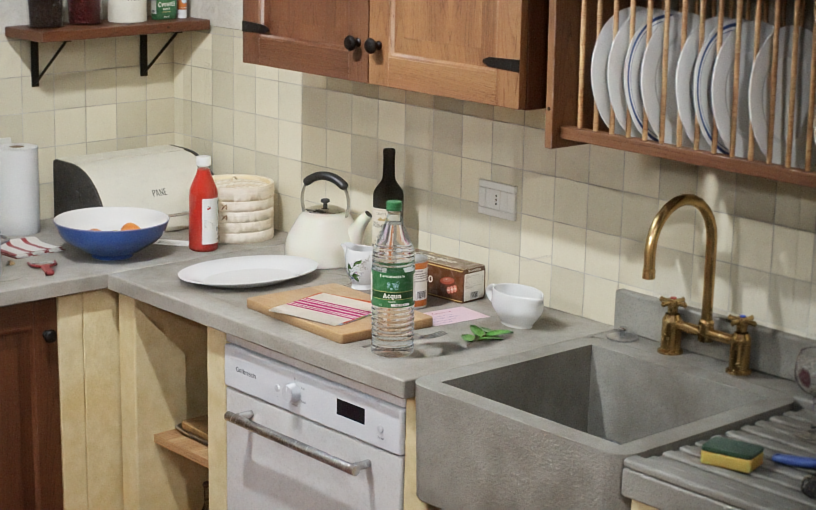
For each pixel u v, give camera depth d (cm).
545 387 358.1
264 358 379.4
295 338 367.4
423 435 338.1
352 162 439.8
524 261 397.0
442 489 336.4
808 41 313.3
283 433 378.2
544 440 311.7
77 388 426.2
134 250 430.5
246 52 412.3
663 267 364.5
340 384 361.5
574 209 382.3
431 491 339.1
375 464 354.8
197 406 437.1
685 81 317.9
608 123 335.1
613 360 360.4
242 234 451.5
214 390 397.1
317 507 372.5
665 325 356.4
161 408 430.2
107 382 431.4
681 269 360.6
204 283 401.4
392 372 344.5
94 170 458.9
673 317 355.6
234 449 394.0
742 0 305.4
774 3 332.6
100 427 432.8
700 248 355.8
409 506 348.5
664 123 324.2
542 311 373.7
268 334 372.3
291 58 399.2
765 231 341.9
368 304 384.3
